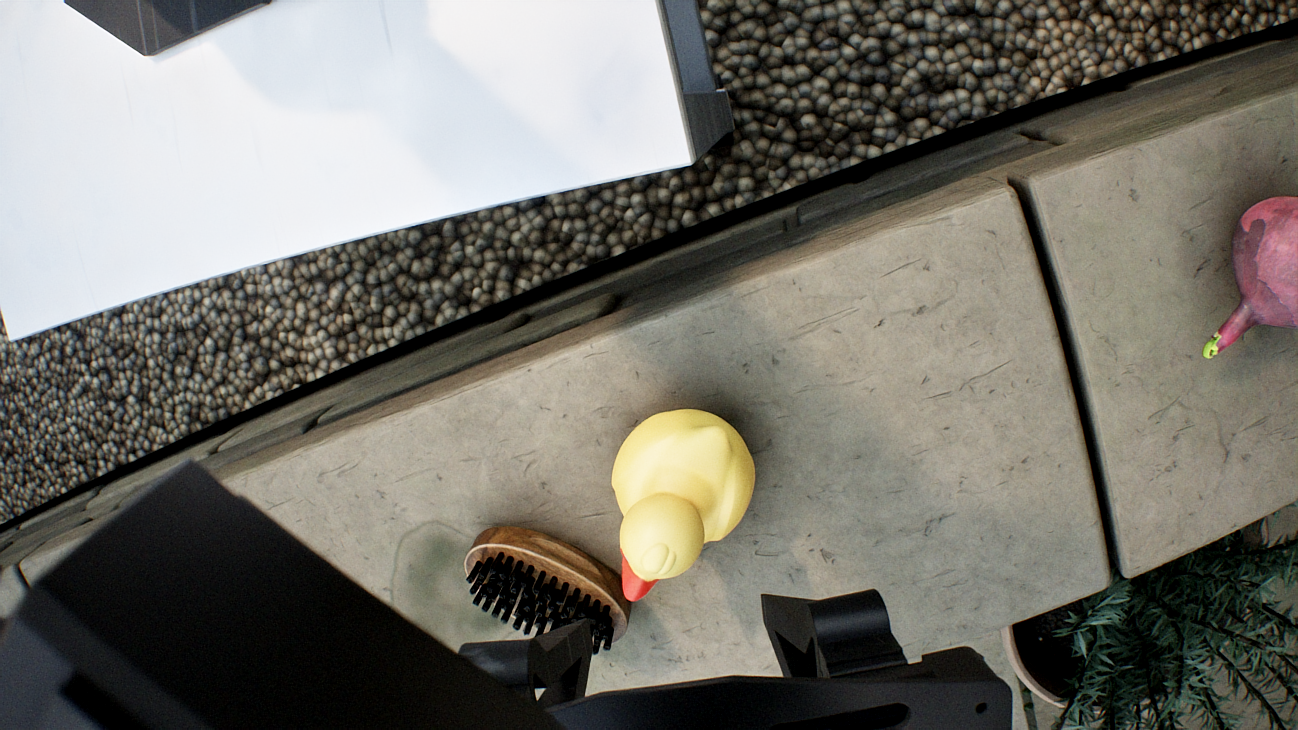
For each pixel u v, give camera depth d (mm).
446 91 422
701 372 481
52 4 436
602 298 789
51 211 476
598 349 485
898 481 482
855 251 450
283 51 427
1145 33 780
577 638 277
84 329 1074
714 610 522
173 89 441
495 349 776
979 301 447
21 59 449
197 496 70
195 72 437
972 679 180
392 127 431
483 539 503
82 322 1071
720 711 180
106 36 437
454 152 430
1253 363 428
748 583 513
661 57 403
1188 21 765
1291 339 420
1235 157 398
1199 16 760
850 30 836
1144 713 1116
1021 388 456
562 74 412
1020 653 845
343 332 1012
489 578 481
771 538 503
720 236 899
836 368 469
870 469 482
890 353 462
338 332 1013
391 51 419
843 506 491
